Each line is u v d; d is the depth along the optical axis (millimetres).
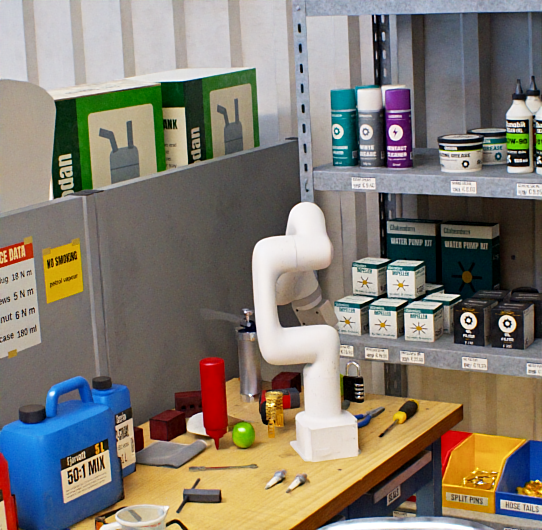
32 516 2704
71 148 3352
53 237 3109
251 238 3840
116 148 3483
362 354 3641
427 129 3995
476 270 3866
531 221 3895
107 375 3299
